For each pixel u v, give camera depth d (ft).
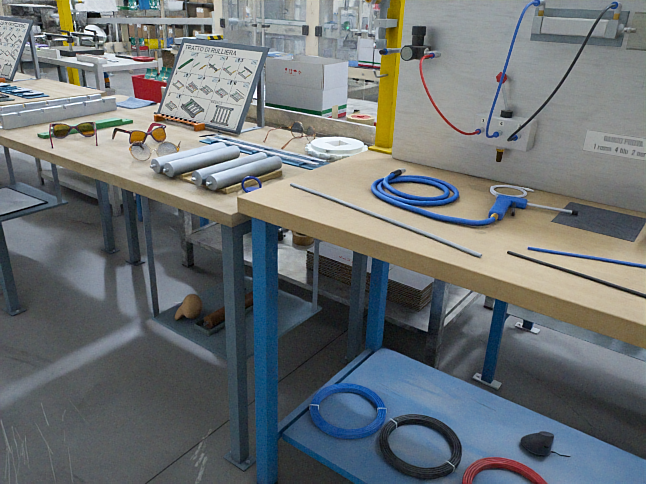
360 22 18.002
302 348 7.464
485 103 4.597
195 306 6.021
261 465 5.230
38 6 27.084
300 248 8.954
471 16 4.449
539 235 3.686
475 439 5.230
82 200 12.248
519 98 4.423
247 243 9.063
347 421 5.389
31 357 7.106
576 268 3.252
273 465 5.257
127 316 8.045
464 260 3.301
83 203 12.084
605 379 7.080
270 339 4.647
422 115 4.968
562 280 3.108
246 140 6.385
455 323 8.159
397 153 5.242
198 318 6.126
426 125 4.975
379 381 5.957
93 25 29.198
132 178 5.002
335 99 7.446
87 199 12.314
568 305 2.911
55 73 28.720
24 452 5.683
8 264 7.785
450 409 5.594
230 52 6.859
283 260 8.538
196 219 11.469
